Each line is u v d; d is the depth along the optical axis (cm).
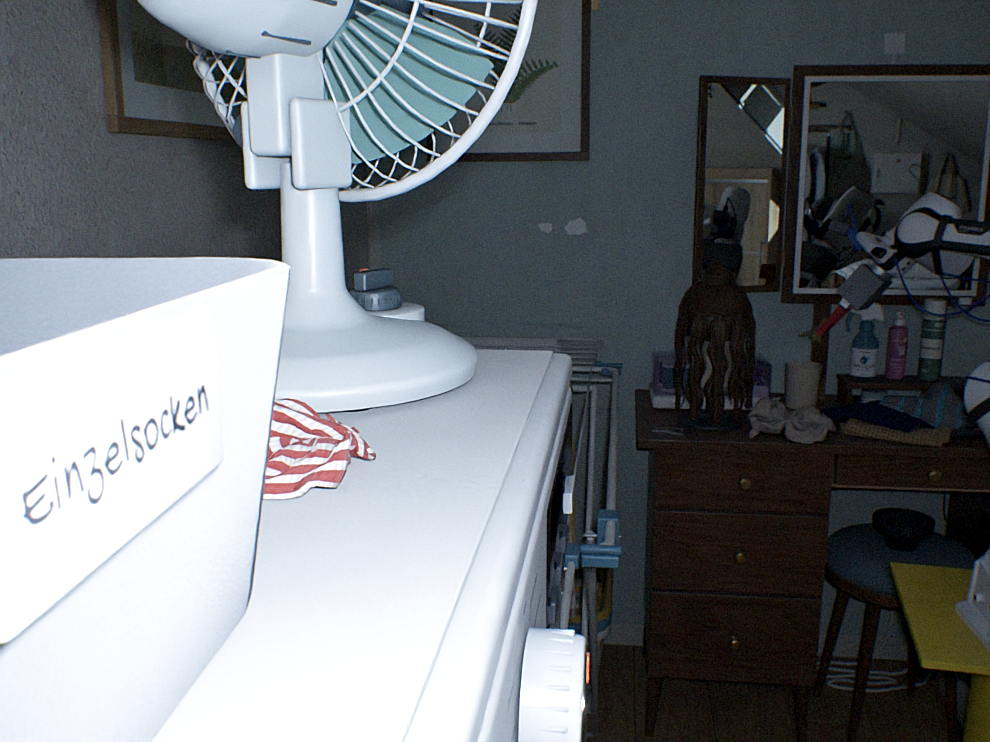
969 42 211.8
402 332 48.1
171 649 18.1
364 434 39.8
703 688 234.7
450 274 241.5
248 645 22.0
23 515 11.4
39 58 103.4
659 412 215.1
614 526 111.8
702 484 196.4
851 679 237.7
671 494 197.8
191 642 19.2
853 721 205.0
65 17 108.0
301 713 19.2
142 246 127.9
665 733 215.9
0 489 10.9
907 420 190.3
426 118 45.6
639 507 248.1
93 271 25.2
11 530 11.2
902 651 246.0
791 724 218.5
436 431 40.2
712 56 220.6
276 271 21.7
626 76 224.5
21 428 11.4
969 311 225.0
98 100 115.8
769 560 198.0
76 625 13.9
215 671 20.8
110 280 25.2
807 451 189.6
